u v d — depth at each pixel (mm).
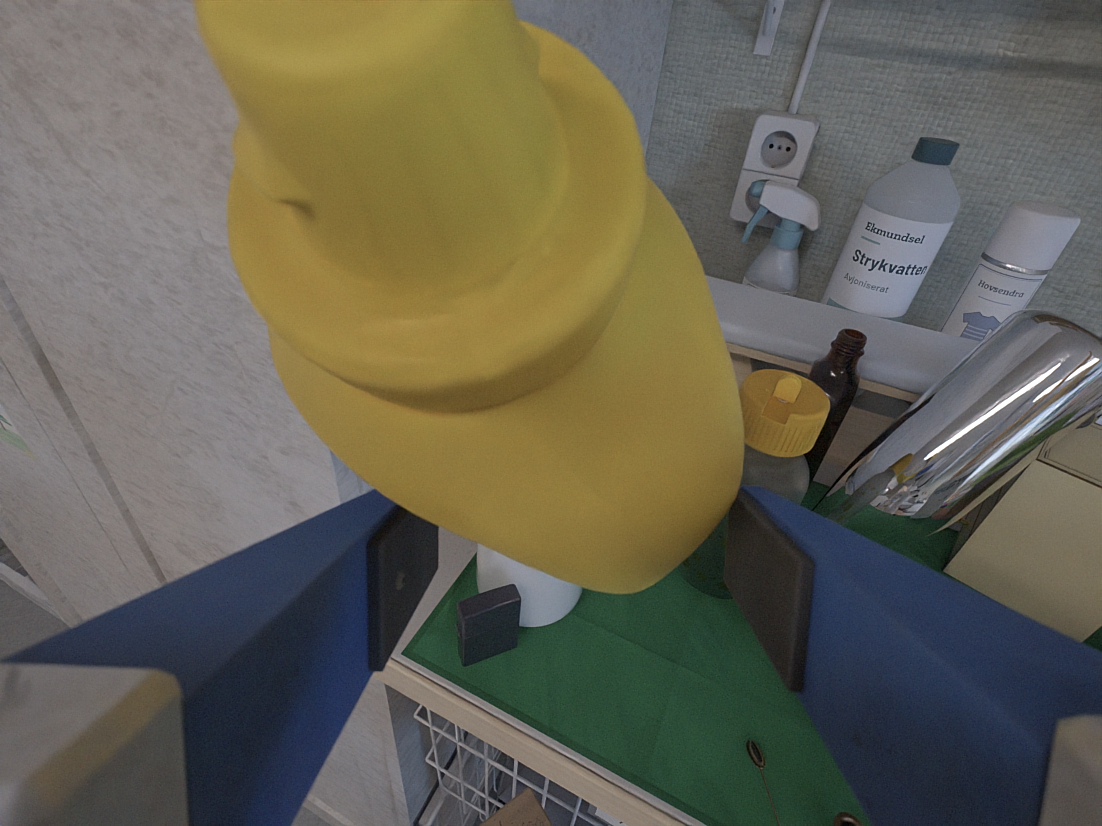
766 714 349
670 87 681
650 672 363
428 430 62
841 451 548
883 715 56
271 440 362
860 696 60
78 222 342
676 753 326
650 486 72
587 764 318
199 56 227
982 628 53
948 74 569
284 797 54
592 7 460
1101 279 600
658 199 74
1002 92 559
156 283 340
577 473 68
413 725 569
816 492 514
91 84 274
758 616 86
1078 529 378
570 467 67
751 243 733
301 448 351
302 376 67
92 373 445
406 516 84
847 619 63
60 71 279
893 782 54
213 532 510
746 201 671
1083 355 330
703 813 304
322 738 62
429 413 61
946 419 365
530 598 357
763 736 338
